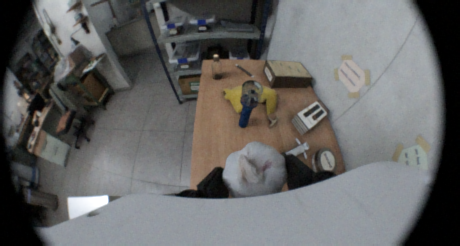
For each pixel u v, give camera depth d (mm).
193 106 1491
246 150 81
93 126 1296
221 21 919
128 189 895
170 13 883
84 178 833
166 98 1574
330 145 306
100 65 1187
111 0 1350
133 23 1710
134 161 1077
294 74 406
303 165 56
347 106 275
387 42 87
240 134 340
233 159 82
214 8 893
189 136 1268
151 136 1256
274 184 64
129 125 1330
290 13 505
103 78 1402
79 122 1303
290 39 580
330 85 350
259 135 338
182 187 973
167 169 1062
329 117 366
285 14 558
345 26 211
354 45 203
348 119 272
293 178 63
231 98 391
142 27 1845
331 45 303
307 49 453
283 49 686
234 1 835
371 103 179
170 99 1562
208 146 321
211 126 355
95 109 1493
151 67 2044
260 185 62
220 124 359
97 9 1130
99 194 781
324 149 273
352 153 242
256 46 1260
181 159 1126
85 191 740
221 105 398
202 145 322
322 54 363
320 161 255
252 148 79
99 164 990
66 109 948
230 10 914
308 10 359
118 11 1669
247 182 64
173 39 802
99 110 1478
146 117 1403
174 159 1123
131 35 1926
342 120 299
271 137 333
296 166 61
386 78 120
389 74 108
